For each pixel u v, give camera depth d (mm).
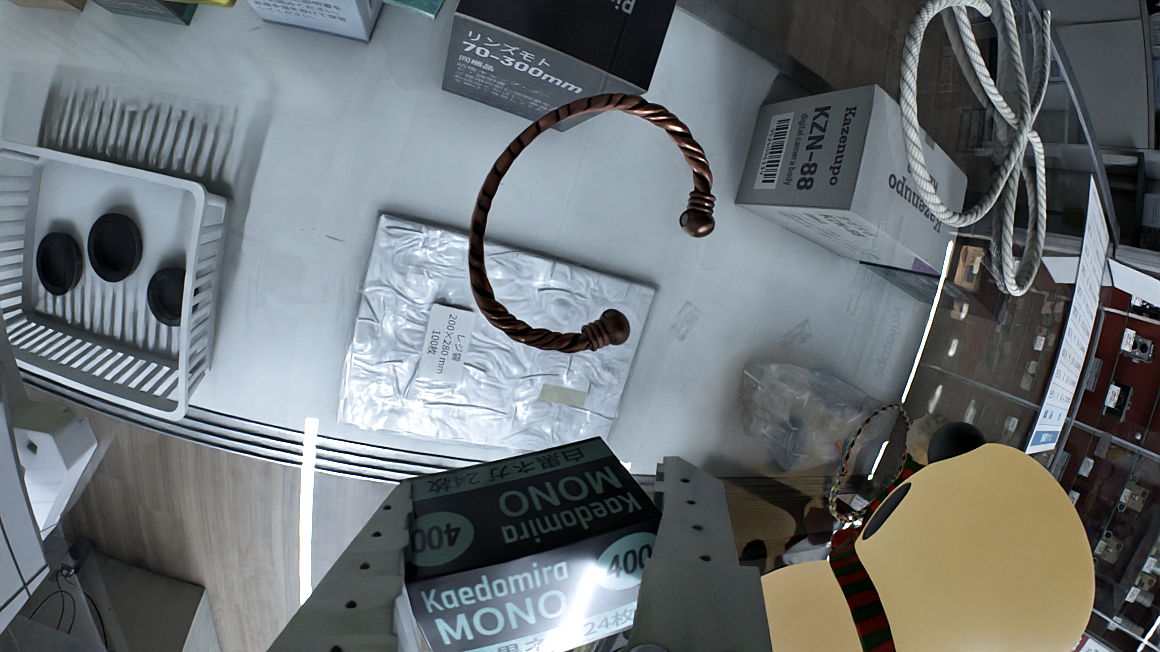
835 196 359
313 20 283
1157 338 901
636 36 238
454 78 320
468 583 75
